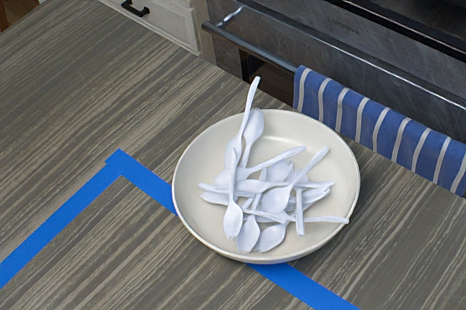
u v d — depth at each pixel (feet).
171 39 5.939
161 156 3.622
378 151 4.194
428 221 3.378
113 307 2.945
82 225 3.266
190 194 3.327
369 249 3.252
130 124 3.780
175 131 3.756
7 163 3.523
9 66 4.098
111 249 3.177
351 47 4.264
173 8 5.566
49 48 4.232
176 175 3.267
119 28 4.388
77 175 3.496
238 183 3.360
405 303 3.041
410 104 4.179
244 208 3.320
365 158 3.663
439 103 4.015
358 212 3.409
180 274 3.104
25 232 3.204
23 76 4.034
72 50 4.222
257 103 3.932
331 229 3.216
